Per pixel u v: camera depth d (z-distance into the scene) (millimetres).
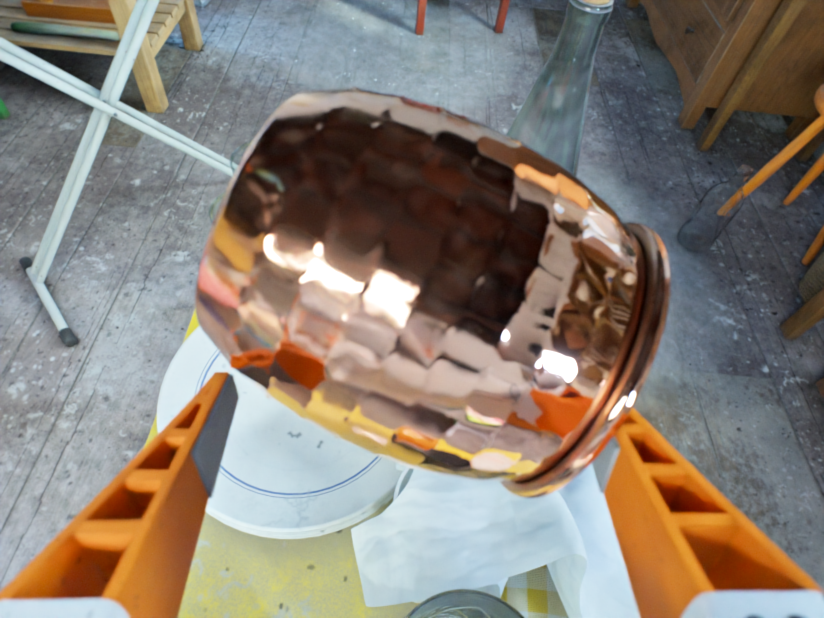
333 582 409
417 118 119
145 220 1569
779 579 92
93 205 1588
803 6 1585
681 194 1847
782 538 1155
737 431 1304
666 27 2287
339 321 107
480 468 126
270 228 108
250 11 2386
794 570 90
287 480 423
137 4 1138
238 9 2390
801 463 1265
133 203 1609
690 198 1837
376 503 406
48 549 95
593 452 118
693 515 100
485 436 116
